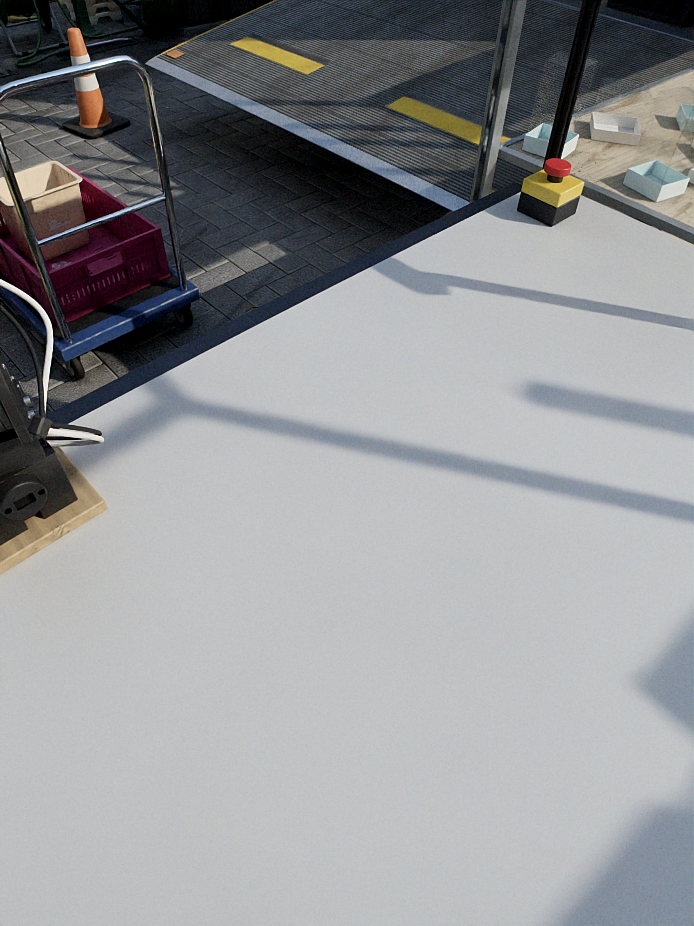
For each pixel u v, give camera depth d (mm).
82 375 1934
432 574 560
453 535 588
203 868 408
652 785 449
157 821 426
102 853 411
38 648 504
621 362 759
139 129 3236
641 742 469
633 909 398
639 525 601
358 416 686
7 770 443
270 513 599
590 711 484
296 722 473
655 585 558
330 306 814
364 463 643
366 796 441
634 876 410
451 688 494
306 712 478
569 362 756
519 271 882
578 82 940
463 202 2091
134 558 562
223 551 570
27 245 2010
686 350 779
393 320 799
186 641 513
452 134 2329
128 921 387
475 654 513
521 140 1365
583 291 855
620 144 1374
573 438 674
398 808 436
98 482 617
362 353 755
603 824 431
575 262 903
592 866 414
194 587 545
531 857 417
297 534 584
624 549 583
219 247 2503
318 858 414
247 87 2703
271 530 586
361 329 785
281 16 3107
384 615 533
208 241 2521
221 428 669
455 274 871
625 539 590
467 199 2095
